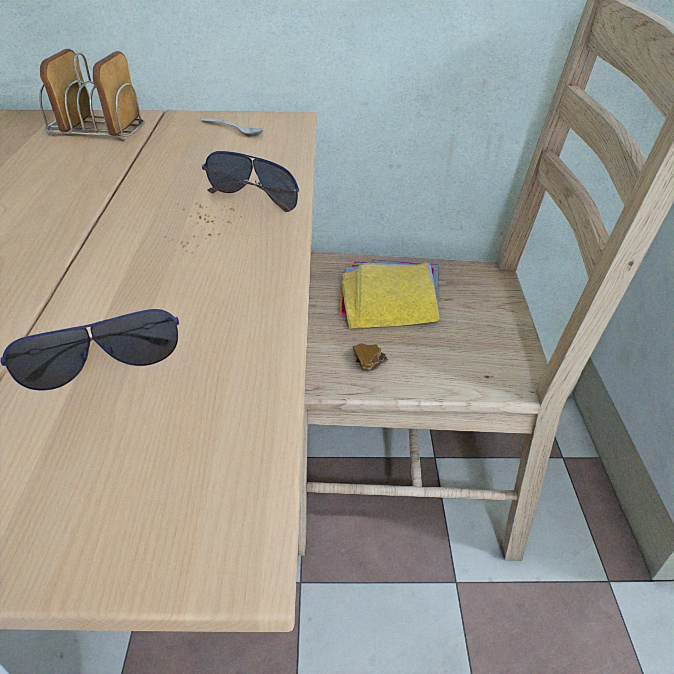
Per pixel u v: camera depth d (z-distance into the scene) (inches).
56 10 37.47
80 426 18.55
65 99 35.23
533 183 41.25
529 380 36.51
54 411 19.01
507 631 42.08
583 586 44.74
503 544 46.79
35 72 39.93
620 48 31.68
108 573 14.83
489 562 46.19
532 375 36.86
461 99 41.38
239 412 19.13
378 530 48.24
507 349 38.74
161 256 26.23
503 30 38.48
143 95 41.03
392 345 38.87
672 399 42.70
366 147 43.62
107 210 29.42
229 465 17.50
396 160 44.29
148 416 18.93
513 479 52.34
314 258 46.87
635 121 42.43
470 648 41.14
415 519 49.08
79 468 17.30
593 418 55.60
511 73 40.25
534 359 38.02
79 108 35.34
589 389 56.52
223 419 18.89
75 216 28.91
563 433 56.55
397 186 45.67
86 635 41.36
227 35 38.58
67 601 14.25
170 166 33.52
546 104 41.63
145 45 38.92
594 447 55.26
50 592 14.41
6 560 15.02
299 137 37.15
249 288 24.46
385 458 53.94
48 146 35.53
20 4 37.21
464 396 35.37
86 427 18.52
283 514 16.25
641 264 47.10
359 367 37.19
